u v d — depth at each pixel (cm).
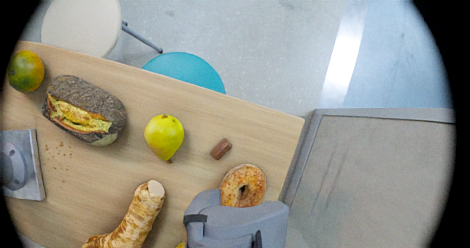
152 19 102.3
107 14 59.6
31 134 34.3
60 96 30.2
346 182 72.1
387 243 47.6
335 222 71.2
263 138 37.9
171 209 38.9
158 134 30.3
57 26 58.9
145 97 36.0
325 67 109.8
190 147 37.5
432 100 115.5
